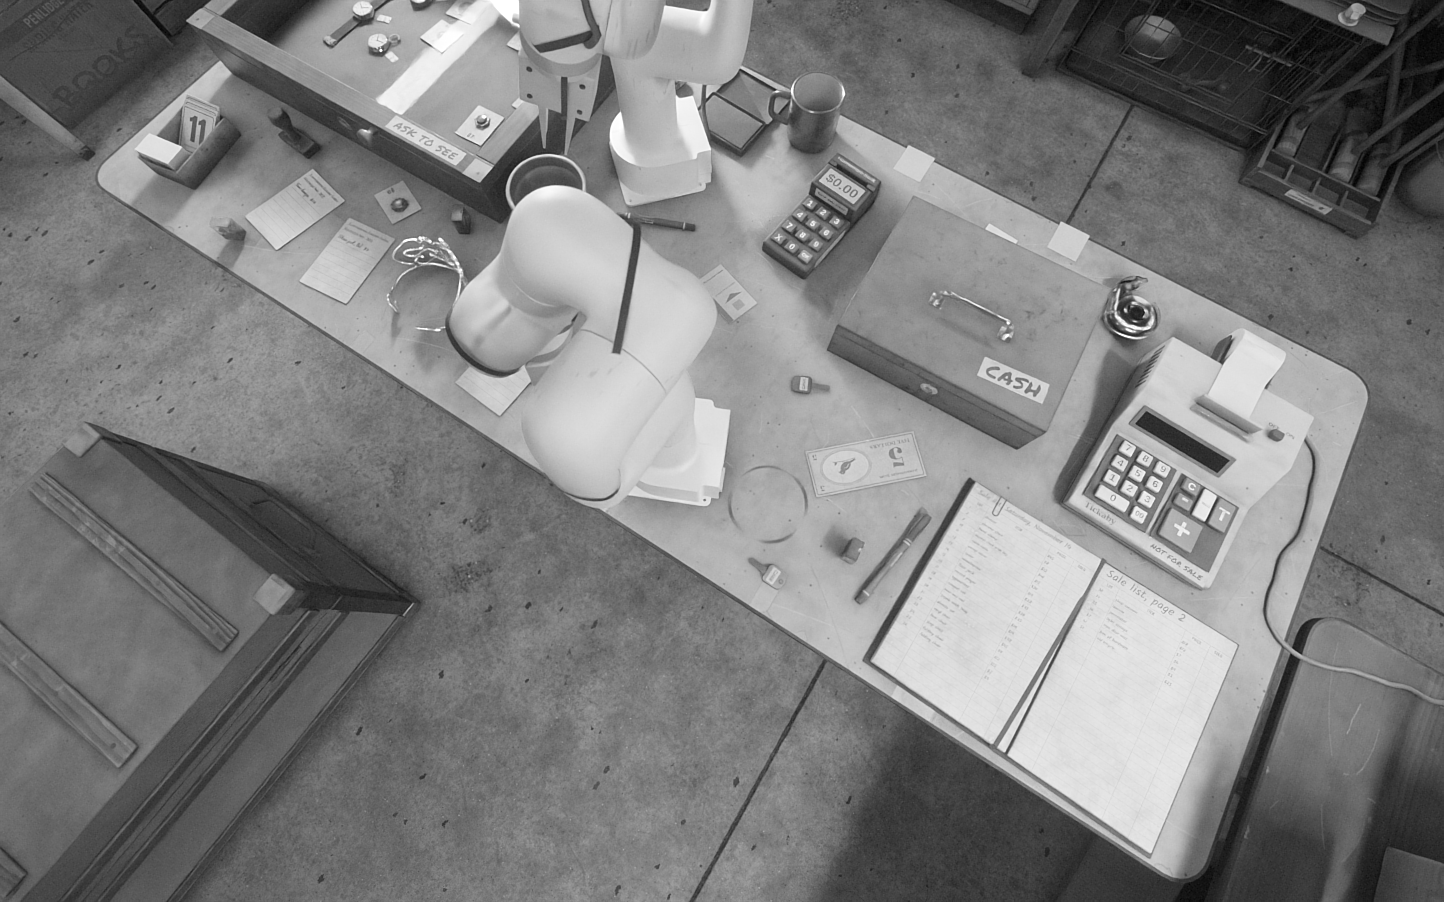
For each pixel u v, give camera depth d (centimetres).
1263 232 192.7
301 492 165.2
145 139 101.9
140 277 183.0
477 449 169.3
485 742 148.4
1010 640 84.7
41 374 173.8
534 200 45.7
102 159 194.7
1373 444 173.1
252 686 113.5
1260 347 89.2
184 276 183.3
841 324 89.8
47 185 191.7
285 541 129.4
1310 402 97.0
